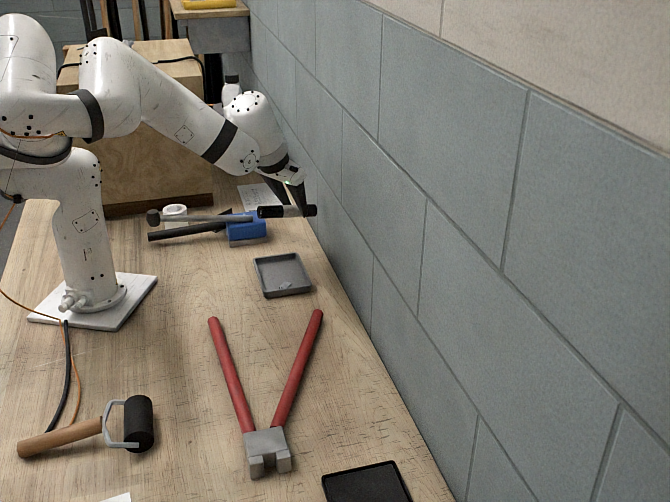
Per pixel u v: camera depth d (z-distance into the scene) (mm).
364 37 1009
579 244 540
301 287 1318
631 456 511
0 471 930
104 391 1076
